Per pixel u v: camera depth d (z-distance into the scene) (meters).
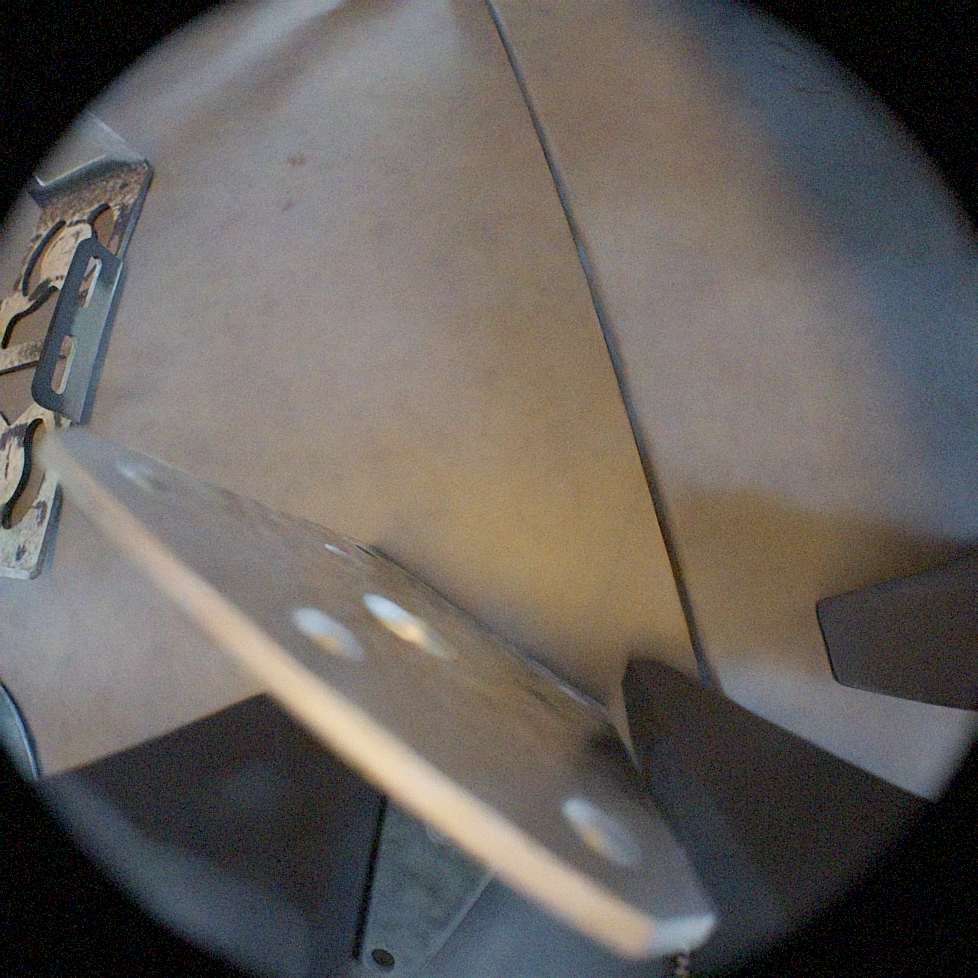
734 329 0.091
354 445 0.105
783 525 0.081
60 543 0.110
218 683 0.095
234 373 0.114
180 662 0.097
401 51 0.141
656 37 0.117
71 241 0.136
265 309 0.118
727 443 0.086
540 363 0.104
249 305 0.119
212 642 0.097
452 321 0.110
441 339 0.109
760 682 0.075
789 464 0.083
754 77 0.109
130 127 0.155
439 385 0.106
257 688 0.094
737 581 0.079
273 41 0.155
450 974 0.075
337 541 0.072
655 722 0.052
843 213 0.095
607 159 0.107
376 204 0.123
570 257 0.110
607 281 0.098
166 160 0.143
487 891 0.079
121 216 0.135
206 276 0.125
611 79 0.114
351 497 0.102
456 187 0.120
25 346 0.127
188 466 0.109
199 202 0.134
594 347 0.103
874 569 0.076
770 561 0.079
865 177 0.097
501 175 0.119
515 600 0.091
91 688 0.098
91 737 0.095
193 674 0.096
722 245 0.097
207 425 0.112
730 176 0.101
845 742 0.070
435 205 0.120
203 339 0.119
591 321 0.105
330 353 0.112
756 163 0.101
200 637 0.098
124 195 0.137
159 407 0.115
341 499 0.102
